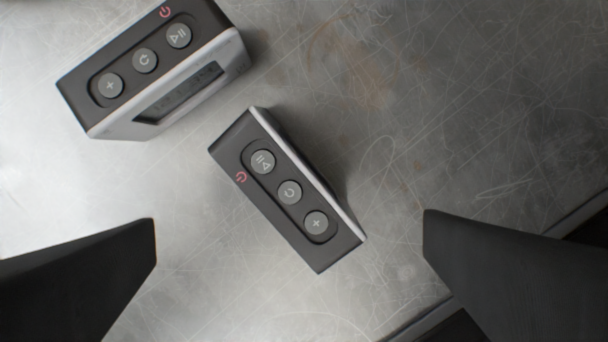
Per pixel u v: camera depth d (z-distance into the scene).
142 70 0.186
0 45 0.255
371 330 0.284
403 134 0.275
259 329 0.280
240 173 0.193
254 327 0.279
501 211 0.284
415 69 0.273
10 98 0.258
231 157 0.192
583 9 0.276
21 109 0.259
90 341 0.079
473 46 0.274
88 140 0.263
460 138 0.278
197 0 0.185
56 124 0.261
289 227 0.196
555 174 0.284
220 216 0.272
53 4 0.256
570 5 0.276
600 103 0.282
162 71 0.185
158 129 0.253
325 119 0.271
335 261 0.199
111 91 0.186
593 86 0.281
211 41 0.185
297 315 0.280
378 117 0.273
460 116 0.277
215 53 0.195
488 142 0.279
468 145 0.279
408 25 0.270
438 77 0.274
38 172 0.263
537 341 0.066
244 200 0.272
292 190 0.194
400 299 0.284
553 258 0.063
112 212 0.268
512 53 0.276
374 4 0.268
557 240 0.074
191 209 0.271
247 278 0.276
